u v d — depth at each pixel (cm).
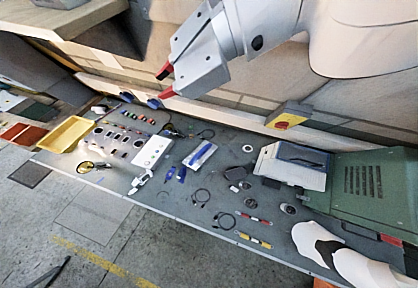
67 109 72.9
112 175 55.5
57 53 49.7
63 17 18.7
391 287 23.1
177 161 58.2
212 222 47.3
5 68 45.2
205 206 49.7
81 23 19.3
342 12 5.9
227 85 36.5
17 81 48.9
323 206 40.6
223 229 45.8
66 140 63.2
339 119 35.3
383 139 37.5
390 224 26.2
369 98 26.7
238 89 36.7
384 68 7.3
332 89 27.4
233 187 51.7
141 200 50.9
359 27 5.9
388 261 41.9
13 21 18.3
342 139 41.2
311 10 8.6
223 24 10.5
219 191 52.2
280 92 32.8
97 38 25.4
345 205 35.2
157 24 25.9
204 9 12.5
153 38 29.4
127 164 57.7
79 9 20.0
